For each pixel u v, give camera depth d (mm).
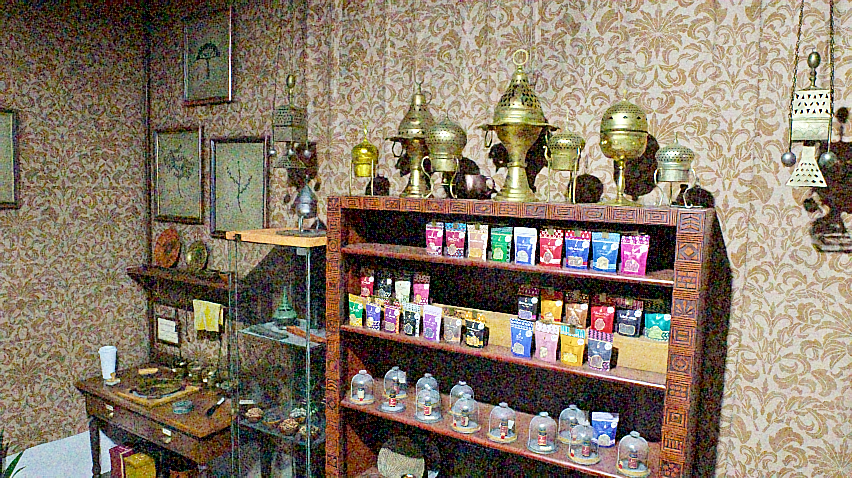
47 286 2724
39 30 2599
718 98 1675
